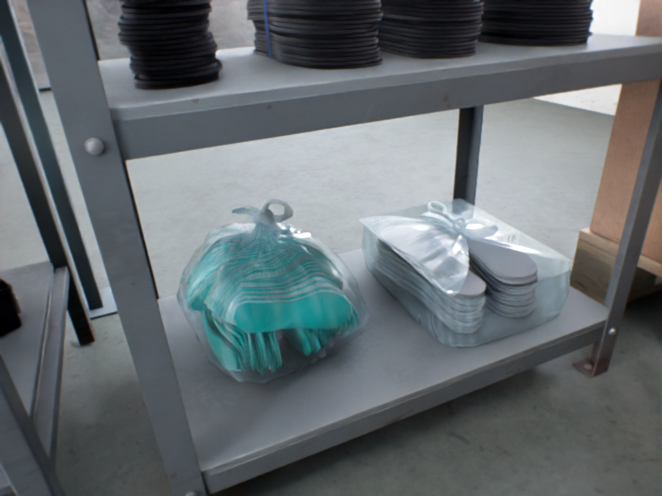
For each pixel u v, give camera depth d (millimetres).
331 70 500
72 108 362
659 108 664
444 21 521
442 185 1689
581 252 1031
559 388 821
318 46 495
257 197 1672
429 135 2270
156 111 390
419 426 764
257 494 673
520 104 2764
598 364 828
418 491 665
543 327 776
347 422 636
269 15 593
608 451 706
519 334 764
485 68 498
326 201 1610
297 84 432
